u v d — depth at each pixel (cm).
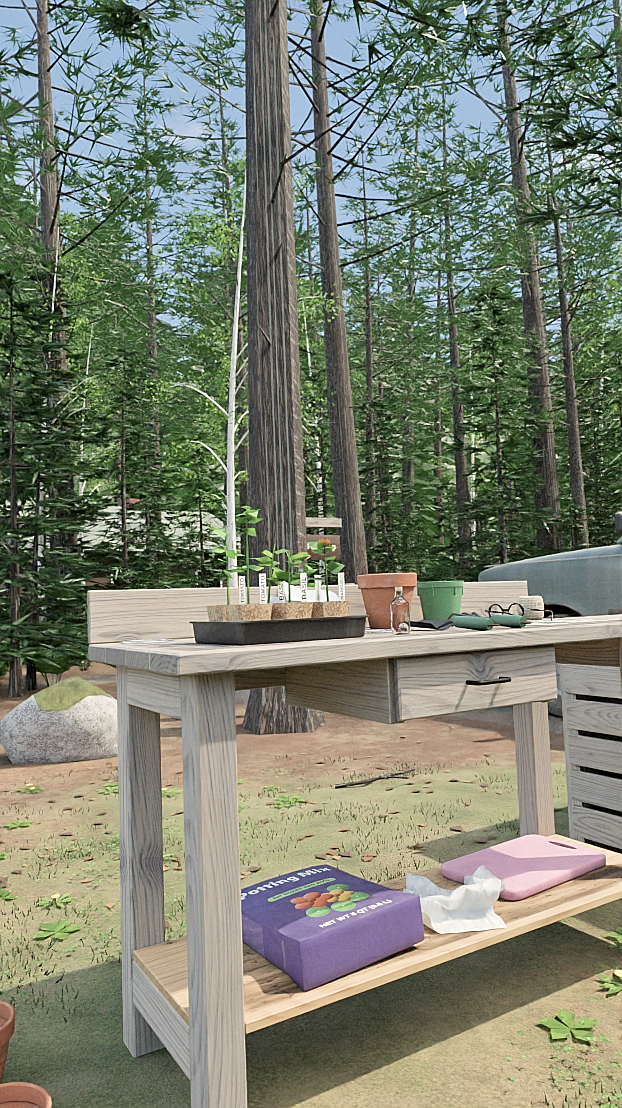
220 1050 126.1
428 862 266.5
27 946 209.5
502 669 163.3
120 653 149.0
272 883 170.2
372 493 2144.5
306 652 135.5
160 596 177.5
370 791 368.7
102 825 327.0
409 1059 152.7
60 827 326.2
